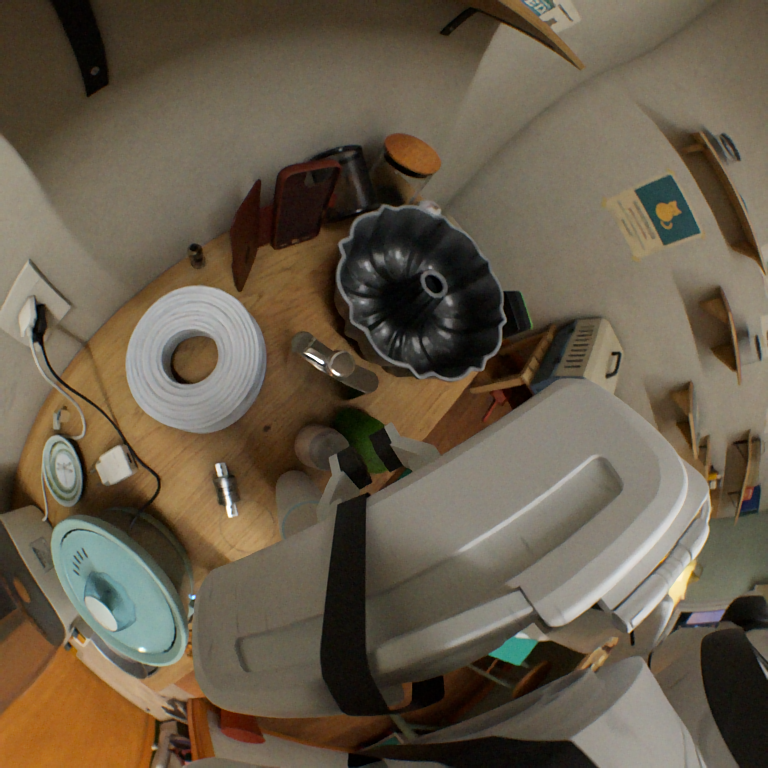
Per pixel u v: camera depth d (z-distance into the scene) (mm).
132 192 158
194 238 306
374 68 204
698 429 829
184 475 291
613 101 345
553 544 65
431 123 422
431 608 65
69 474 208
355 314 401
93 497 228
